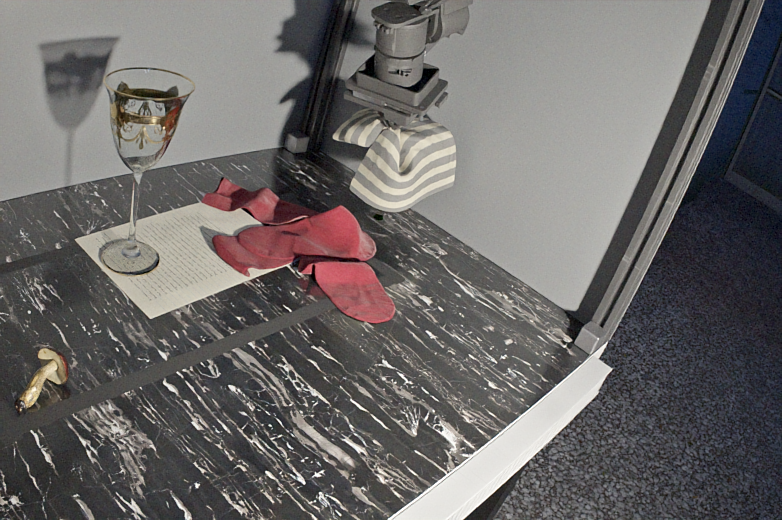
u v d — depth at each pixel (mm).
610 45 745
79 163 776
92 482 441
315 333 686
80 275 642
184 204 827
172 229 769
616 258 811
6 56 609
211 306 671
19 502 397
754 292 3602
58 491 421
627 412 2245
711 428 2287
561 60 792
